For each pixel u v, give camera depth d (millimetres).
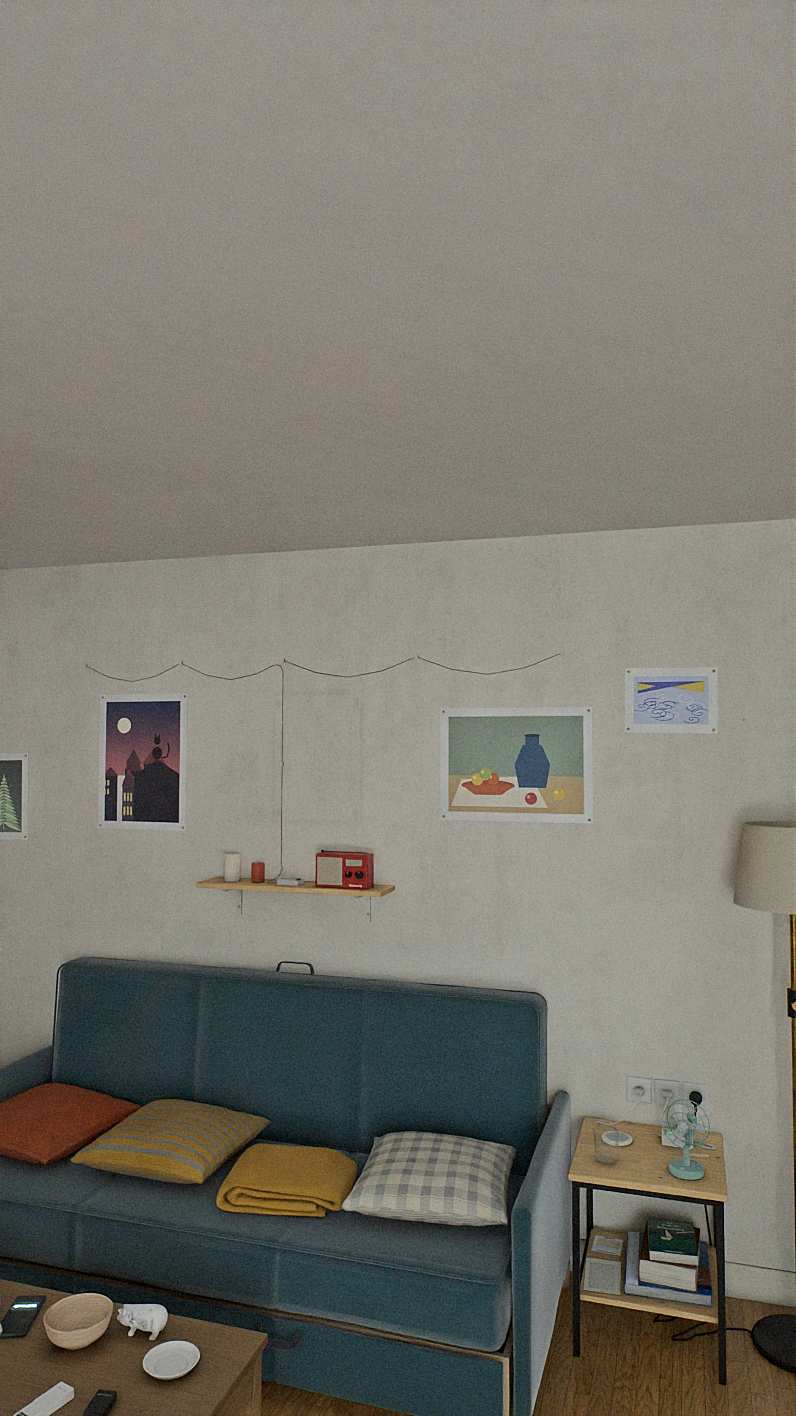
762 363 1820
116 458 2431
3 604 3957
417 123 1122
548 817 3240
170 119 1116
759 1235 2983
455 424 2168
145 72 1039
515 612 3309
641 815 3151
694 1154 2845
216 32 980
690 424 2164
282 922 3516
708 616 3117
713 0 936
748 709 3067
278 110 1100
